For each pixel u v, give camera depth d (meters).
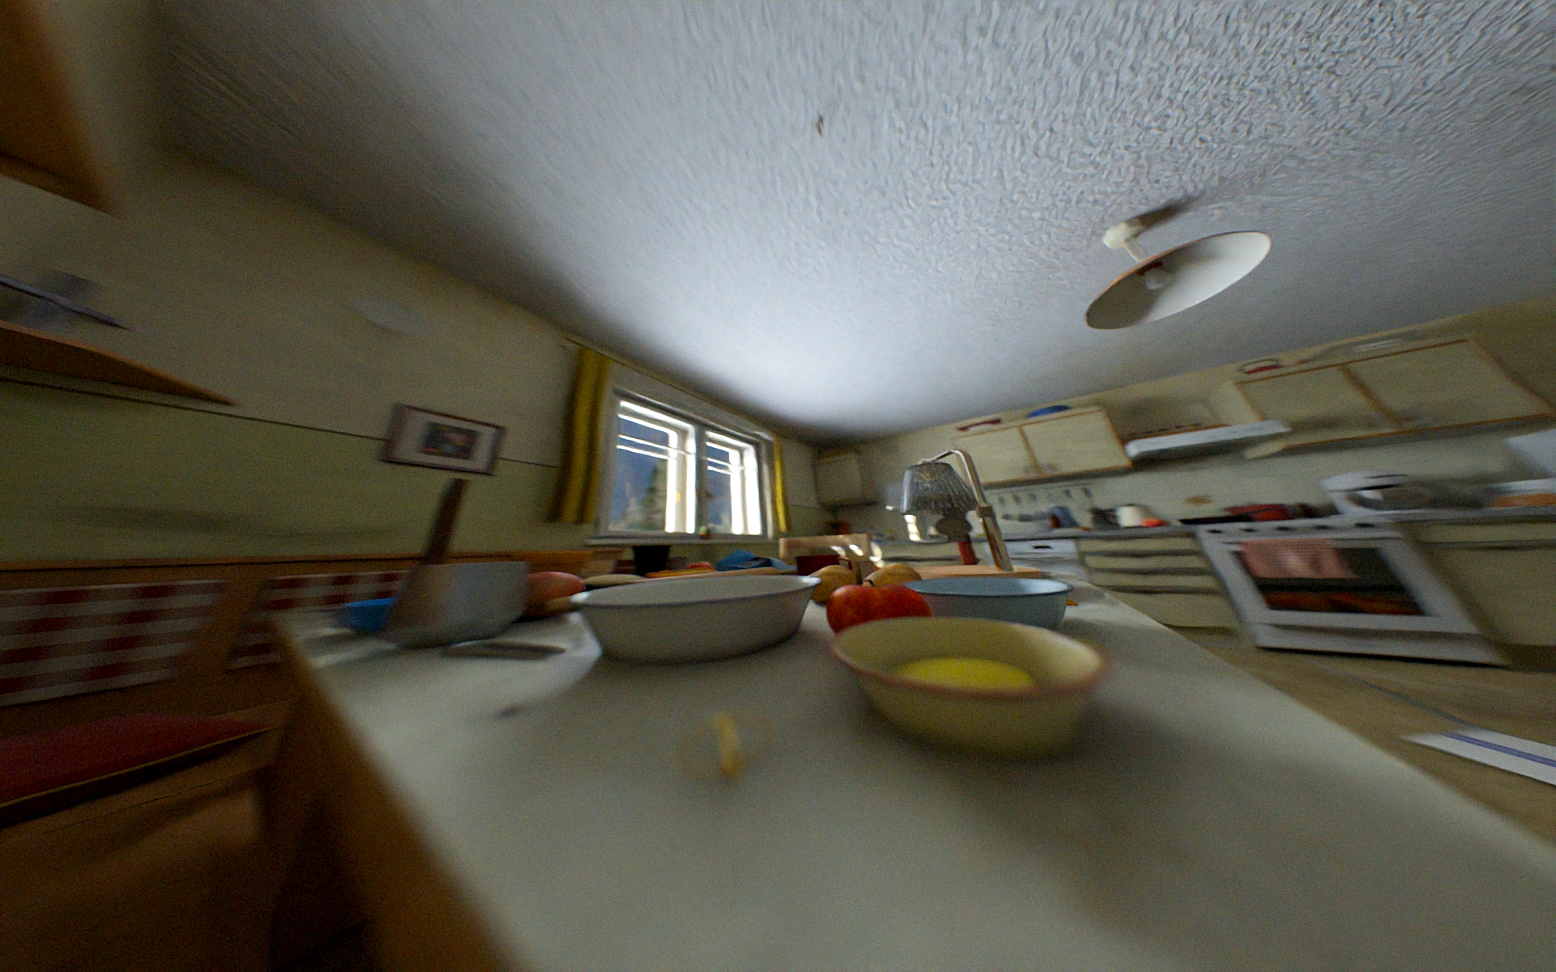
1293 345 1.949
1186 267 1.062
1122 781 0.086
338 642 0.293
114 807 0.393
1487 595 1.210
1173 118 0.855
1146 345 1.880
